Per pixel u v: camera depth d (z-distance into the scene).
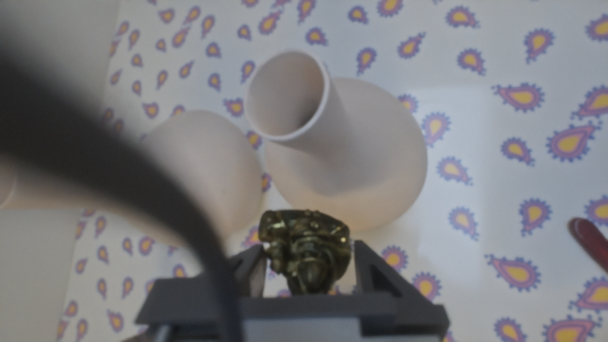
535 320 0.311
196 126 0.325
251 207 0.378
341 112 0.136
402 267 0.368
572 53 0.331
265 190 0.459
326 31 0.457
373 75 0.417
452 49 0.381
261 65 0.126
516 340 0.315
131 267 0.545
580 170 0.314
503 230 0.333
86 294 0.581
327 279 0.133
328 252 0.146
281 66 0.131
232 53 0.524
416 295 0.115
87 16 0.612
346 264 0.150
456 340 0.336
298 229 0.160
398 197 0.232
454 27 0.384
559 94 0.331
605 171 0.306
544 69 0.340
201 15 0.567
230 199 0.326
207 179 0.305
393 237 0.377
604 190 0.304
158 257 0.523
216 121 0.343
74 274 0.604
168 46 0.591
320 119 0.115
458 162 0.360
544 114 0.333
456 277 0.344
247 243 0.458
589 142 0.315
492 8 0.370
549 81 0.336
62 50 0.573
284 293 0.423
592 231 0.295
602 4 0.327
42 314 0.570
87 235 0.605
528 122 0.338
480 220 0.343
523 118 0.341
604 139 0.310
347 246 0.154
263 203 0.457
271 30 0.498
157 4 0.622
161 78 0.585
